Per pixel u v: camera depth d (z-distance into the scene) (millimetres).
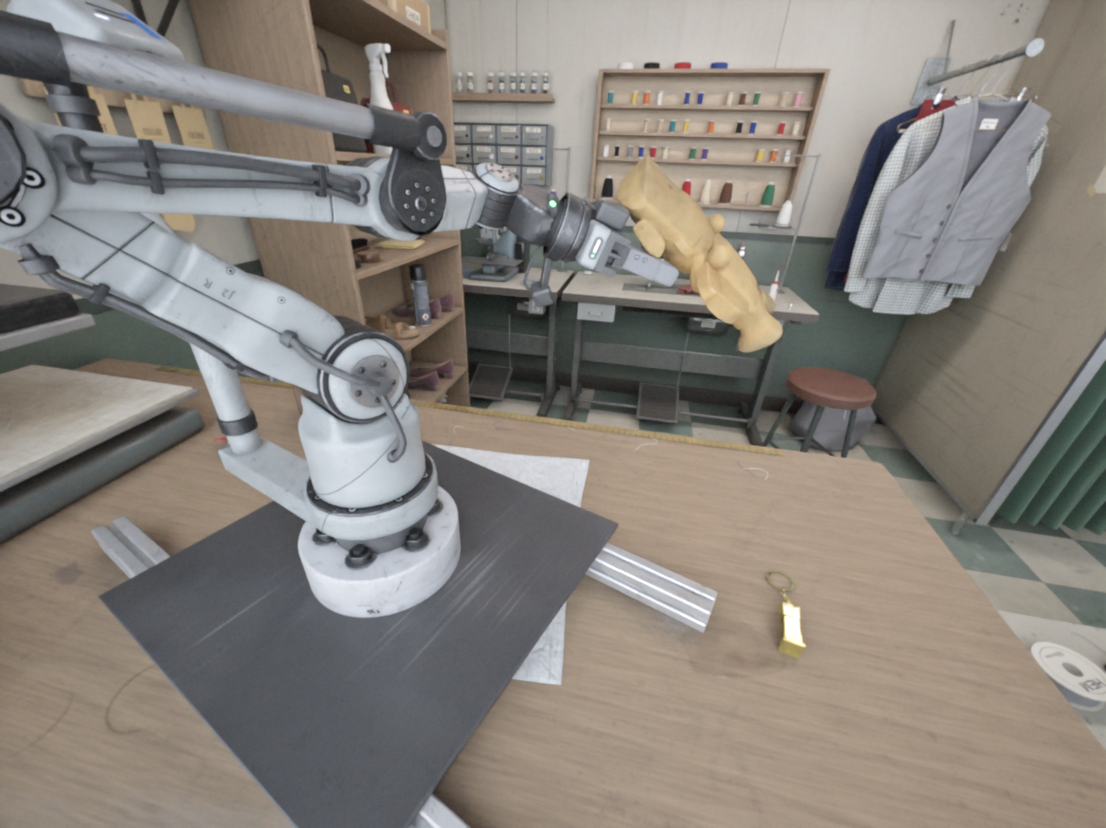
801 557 510
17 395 627
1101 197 1436
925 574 494
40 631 401
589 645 407
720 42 2003
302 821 264
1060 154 1603
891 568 500
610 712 357
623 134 2187
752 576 484
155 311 231
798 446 2433
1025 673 398
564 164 2372
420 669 345
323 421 327
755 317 480
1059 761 337
